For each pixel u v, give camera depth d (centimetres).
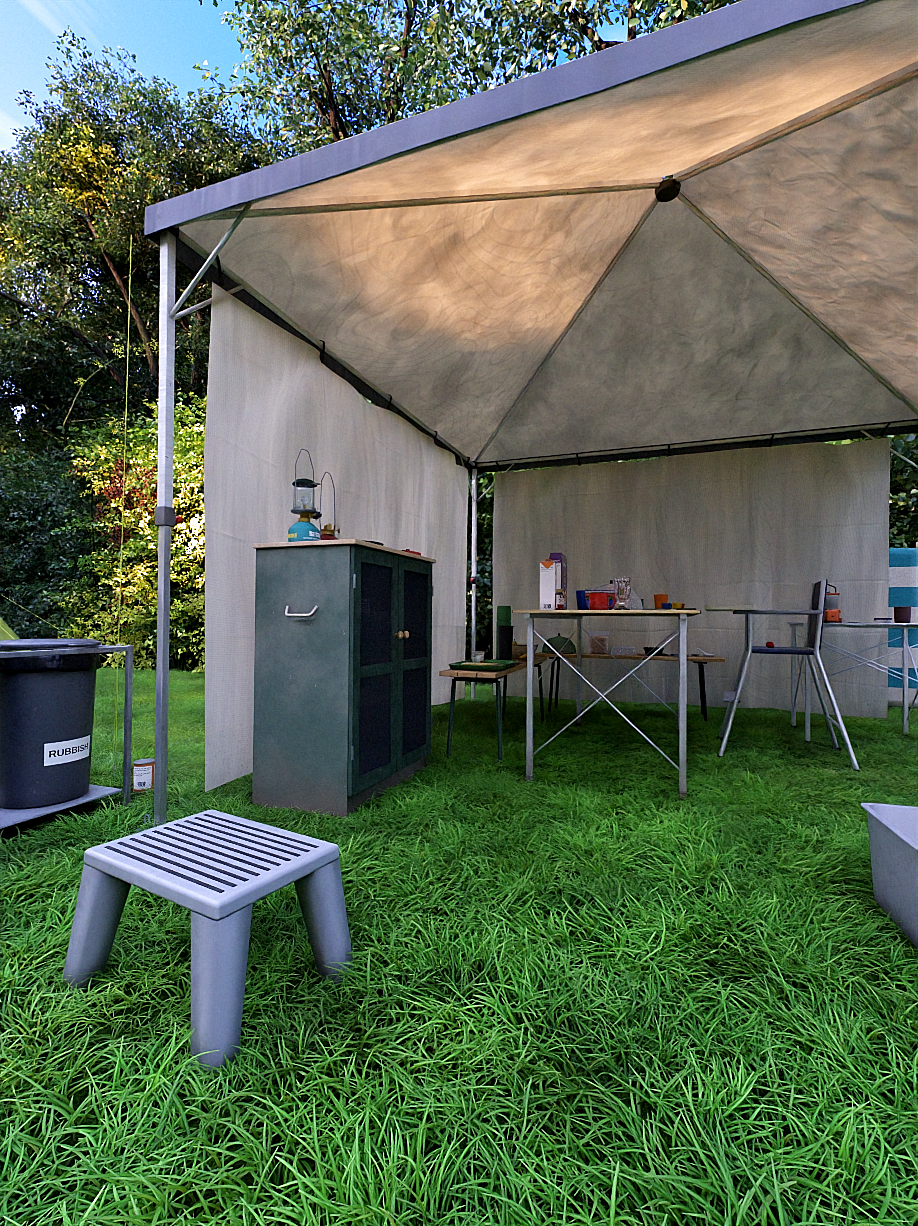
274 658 194.8
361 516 284.8
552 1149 68.9
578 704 346.3
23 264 1037.1
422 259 241.3
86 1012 94.3
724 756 262.1
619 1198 61.6
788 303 302.9
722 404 364.6
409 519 332.0
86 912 100.0
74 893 129.9
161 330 175.8
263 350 213.4
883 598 351.3
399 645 214.8
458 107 137.9
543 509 429.7
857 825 171.6
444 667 391.1
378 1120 72.6
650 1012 93.2
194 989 83.7
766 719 370.2
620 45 124.6
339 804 184.6
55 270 1117.9
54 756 179.9
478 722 354.9
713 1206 62.5
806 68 158.1
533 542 432.2
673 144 208.4
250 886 88.5
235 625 205.2
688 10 742.3
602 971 101.7
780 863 144.3
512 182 221.6
